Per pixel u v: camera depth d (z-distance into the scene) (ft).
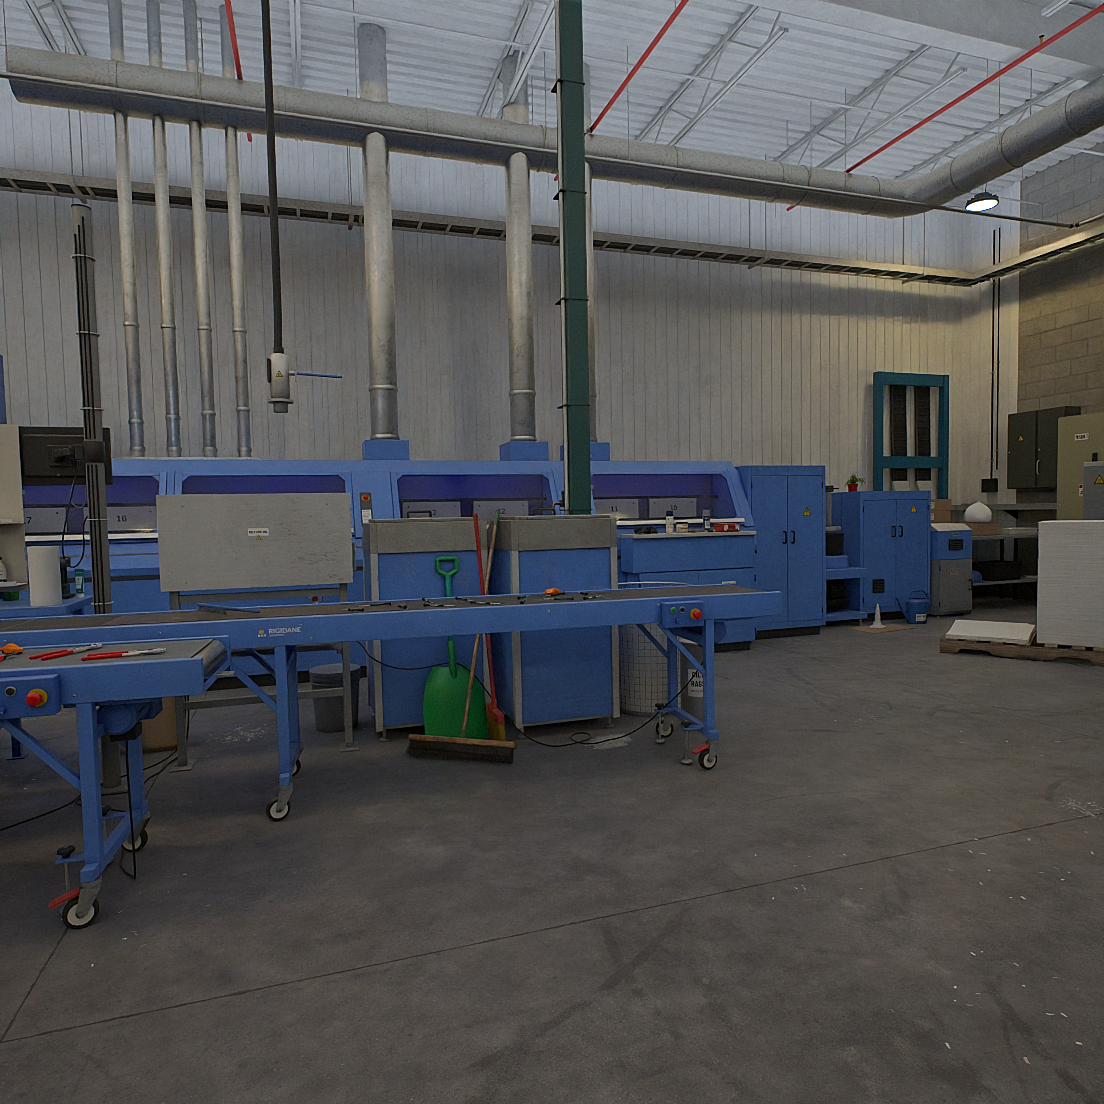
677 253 28.580
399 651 13.767
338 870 8.826
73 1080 5.595
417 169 26.490
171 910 8.000
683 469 23.073
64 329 23.304
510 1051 5.804
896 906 7.786
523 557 13.596
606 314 29.070
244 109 18.651
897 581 27.037
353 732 14.437
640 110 25.432
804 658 20.602
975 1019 6.057
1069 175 29.604
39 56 18.103
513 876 8.594
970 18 19.385
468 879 8.545
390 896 8.200
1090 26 20.735
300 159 25.241
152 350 24.110
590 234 23.020
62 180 21.496
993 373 33.110
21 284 22.862
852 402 32.977
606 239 26.912
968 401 34.490
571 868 8.758
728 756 12.597
